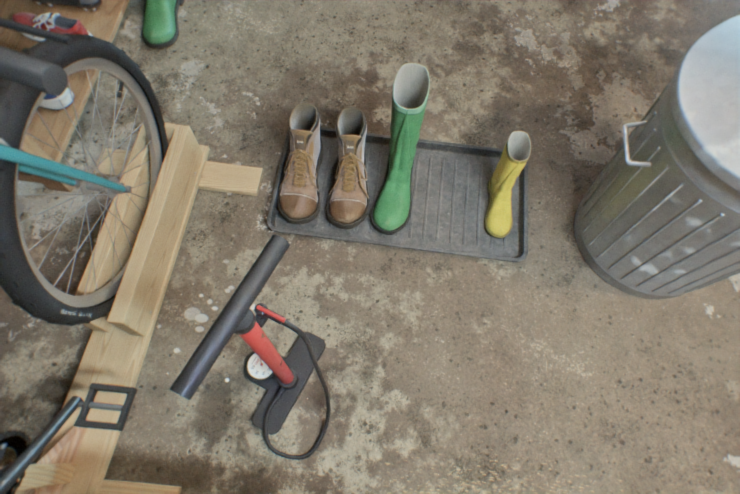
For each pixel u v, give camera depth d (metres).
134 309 1.209
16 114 0.841
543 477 1.229
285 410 1.249
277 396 1.244
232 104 1.639
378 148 1.590
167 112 1.615
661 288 1.327
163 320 1.346
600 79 1.741
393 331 1.357
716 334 1.392
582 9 1.871
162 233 1.304
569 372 1.333
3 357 1.296
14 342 1.311
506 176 1.392
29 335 1.319
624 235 1.251
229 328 0.689
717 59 0.992
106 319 1.264
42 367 1.288
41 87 0.517
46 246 1.417
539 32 1.819
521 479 1.225
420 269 1.433
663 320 1.401
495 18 1.839
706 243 1.085
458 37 1.796
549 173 1.581
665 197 1.071
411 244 1.459
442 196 1.528
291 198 1.433
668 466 1.253
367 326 1.359
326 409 1.222
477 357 1.338
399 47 1.767
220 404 1.266
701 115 0.947
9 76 0.520
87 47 0.988
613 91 1.722
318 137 1.454
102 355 1.267
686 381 1.337
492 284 1.423
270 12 1.807
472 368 1.326
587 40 1.811
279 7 1.818
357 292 1.397
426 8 1.846
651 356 1.359
